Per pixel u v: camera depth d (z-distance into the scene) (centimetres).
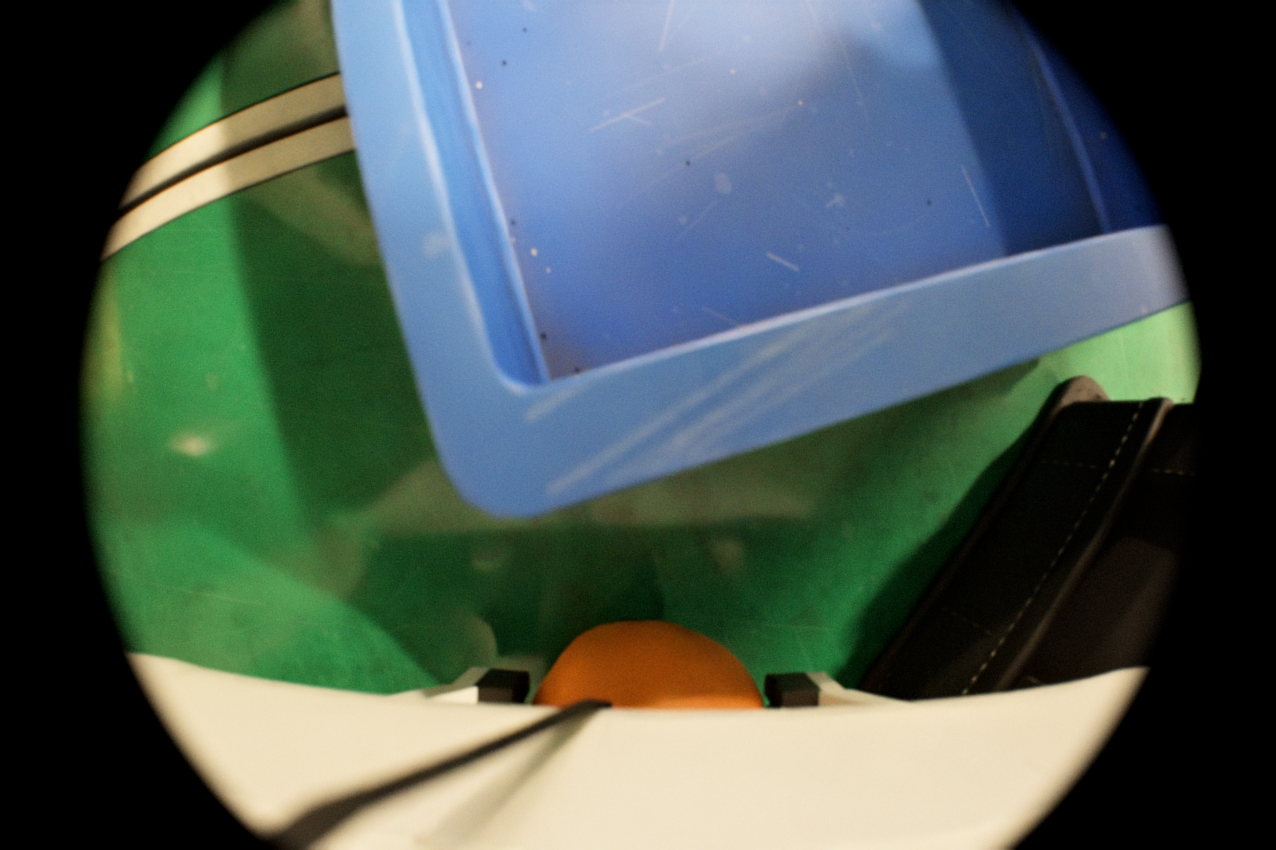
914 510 14.9
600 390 6.3
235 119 12.3
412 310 6.0
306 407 12.9
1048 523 12.5
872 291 13.7
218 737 5.1
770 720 6.8
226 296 12.5
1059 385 15.4
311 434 12.9
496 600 13.6
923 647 13.6
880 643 14.9
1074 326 7.1
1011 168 14.2
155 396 12.4
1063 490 12.8
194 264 12.4
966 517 15.1
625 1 12.7
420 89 6.1
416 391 13.2
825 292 13.6
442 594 13.4
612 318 12.9
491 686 10.6
